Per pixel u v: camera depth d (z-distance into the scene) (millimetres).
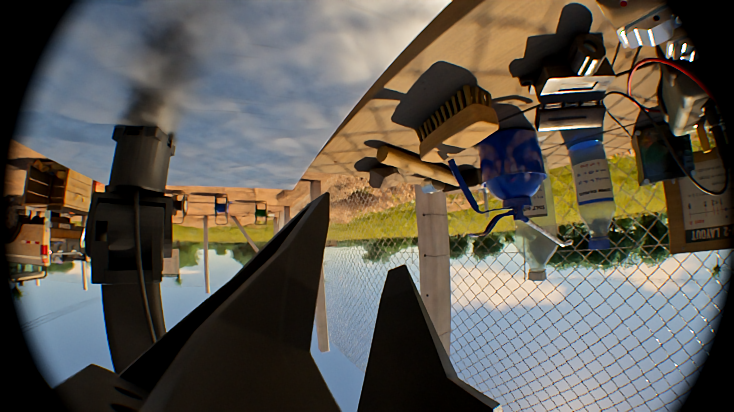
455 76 174
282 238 67
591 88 125
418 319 89
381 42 104
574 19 85
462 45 136
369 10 82
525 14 95
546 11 87
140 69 81
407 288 100
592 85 122
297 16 81
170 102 122
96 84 72
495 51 136
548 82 132
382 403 77
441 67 163
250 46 95
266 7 73
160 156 158
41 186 853
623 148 270
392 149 331
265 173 325
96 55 54
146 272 123
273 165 293
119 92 90
